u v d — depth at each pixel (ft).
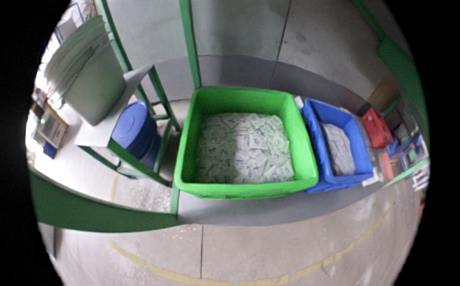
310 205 1.147
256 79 1.998
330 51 1.178
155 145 1.649
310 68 1.584
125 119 1.327
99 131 0.676
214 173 1.088
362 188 1.152
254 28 1.239
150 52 1.435
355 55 0.970
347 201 1.104
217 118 1.364
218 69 1.868
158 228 0.720
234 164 1.103
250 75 1.940
